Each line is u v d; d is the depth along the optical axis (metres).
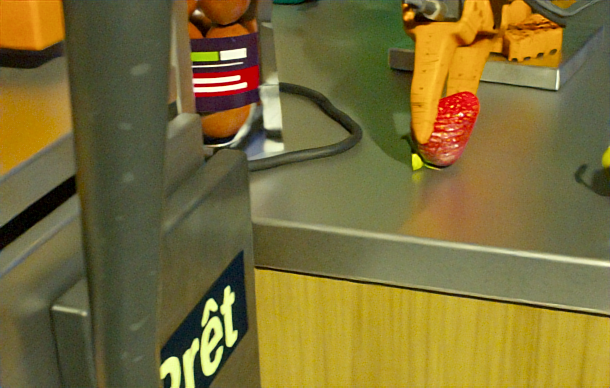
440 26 0.534
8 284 0.269
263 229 0.508
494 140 0.603
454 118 0.545
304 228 0.499
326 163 0.576
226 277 0.391
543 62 0.695
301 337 0.534
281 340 0.539
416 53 0.540
